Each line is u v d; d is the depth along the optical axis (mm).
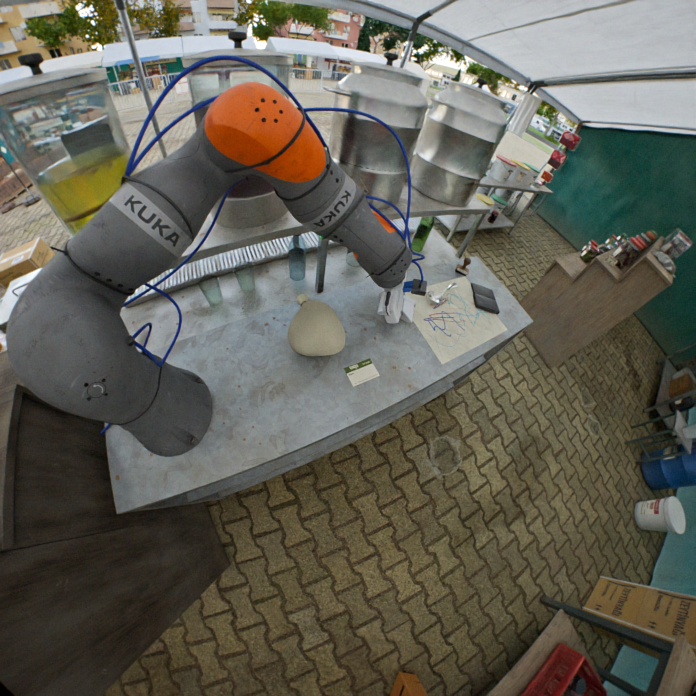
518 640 807
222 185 342
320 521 1141
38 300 187
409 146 588
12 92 140
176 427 458
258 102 228
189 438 517
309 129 295
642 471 1473
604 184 2769
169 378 432
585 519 1238
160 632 350
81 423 477
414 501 1262
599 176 2777
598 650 721
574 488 1369
